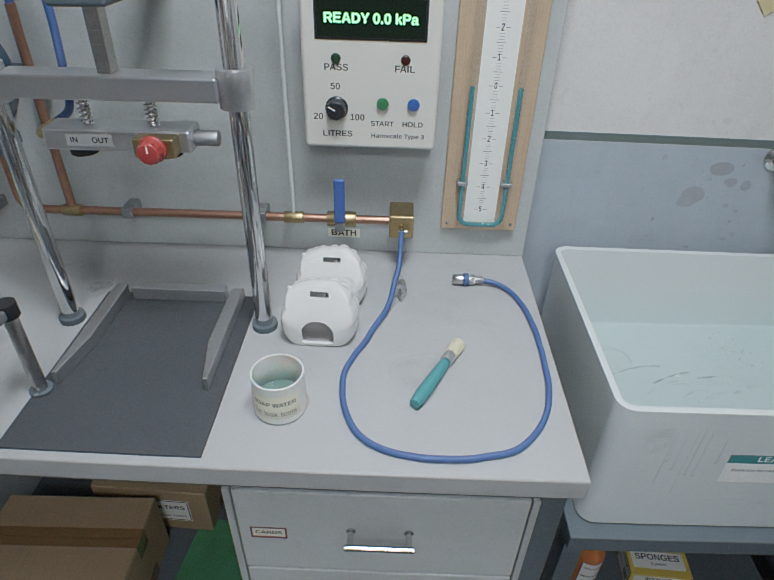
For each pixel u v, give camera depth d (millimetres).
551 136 1189
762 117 1153
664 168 1222
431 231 1252
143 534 1325
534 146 1135
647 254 1279
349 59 974
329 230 1256
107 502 1380
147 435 832
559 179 1243
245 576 1015
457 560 966
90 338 971
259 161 1169
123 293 1085
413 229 1174
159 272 1191
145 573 1338
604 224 1303
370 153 1153
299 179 1190
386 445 835
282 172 1182
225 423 860
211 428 849
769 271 1296
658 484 978
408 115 1026
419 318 1086
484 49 1022
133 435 831
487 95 1069
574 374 1103
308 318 980
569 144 1198
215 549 1475
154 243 1286
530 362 992
